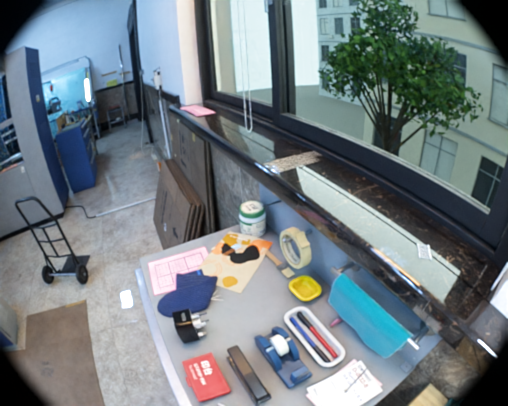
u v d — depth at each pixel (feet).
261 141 2.812
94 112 15.276
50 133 7.695
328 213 1.644
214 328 1.786
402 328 1.159
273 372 1.455
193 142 4.644
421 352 1.195
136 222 7.525
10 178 6.144
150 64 8.439
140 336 4.273
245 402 1.270
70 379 3.111
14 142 7.826
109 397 3.019
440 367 1.105
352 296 1.460
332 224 1.594
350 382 1.271
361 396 1.164
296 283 2.075
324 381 1.312
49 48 12.700
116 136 16.348
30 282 5.163
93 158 10.031
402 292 1.158
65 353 3.599
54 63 13.643
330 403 1.167
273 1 2.167
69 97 14.247
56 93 13.757
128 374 3.517
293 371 1.405
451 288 0.994
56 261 5.987
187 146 5.107
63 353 3.585
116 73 16.960
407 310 1.294
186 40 4.353
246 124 3.422
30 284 5.099
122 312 4.742
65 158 8.643
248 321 1.832
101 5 13.138
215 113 4.125
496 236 1.029
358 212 1.623
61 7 11.259
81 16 12.775
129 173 10.653
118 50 16.053
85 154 9.057
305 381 1.372
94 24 13.793
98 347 3.917
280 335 1.536
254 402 1.252
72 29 12.988
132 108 19.015
